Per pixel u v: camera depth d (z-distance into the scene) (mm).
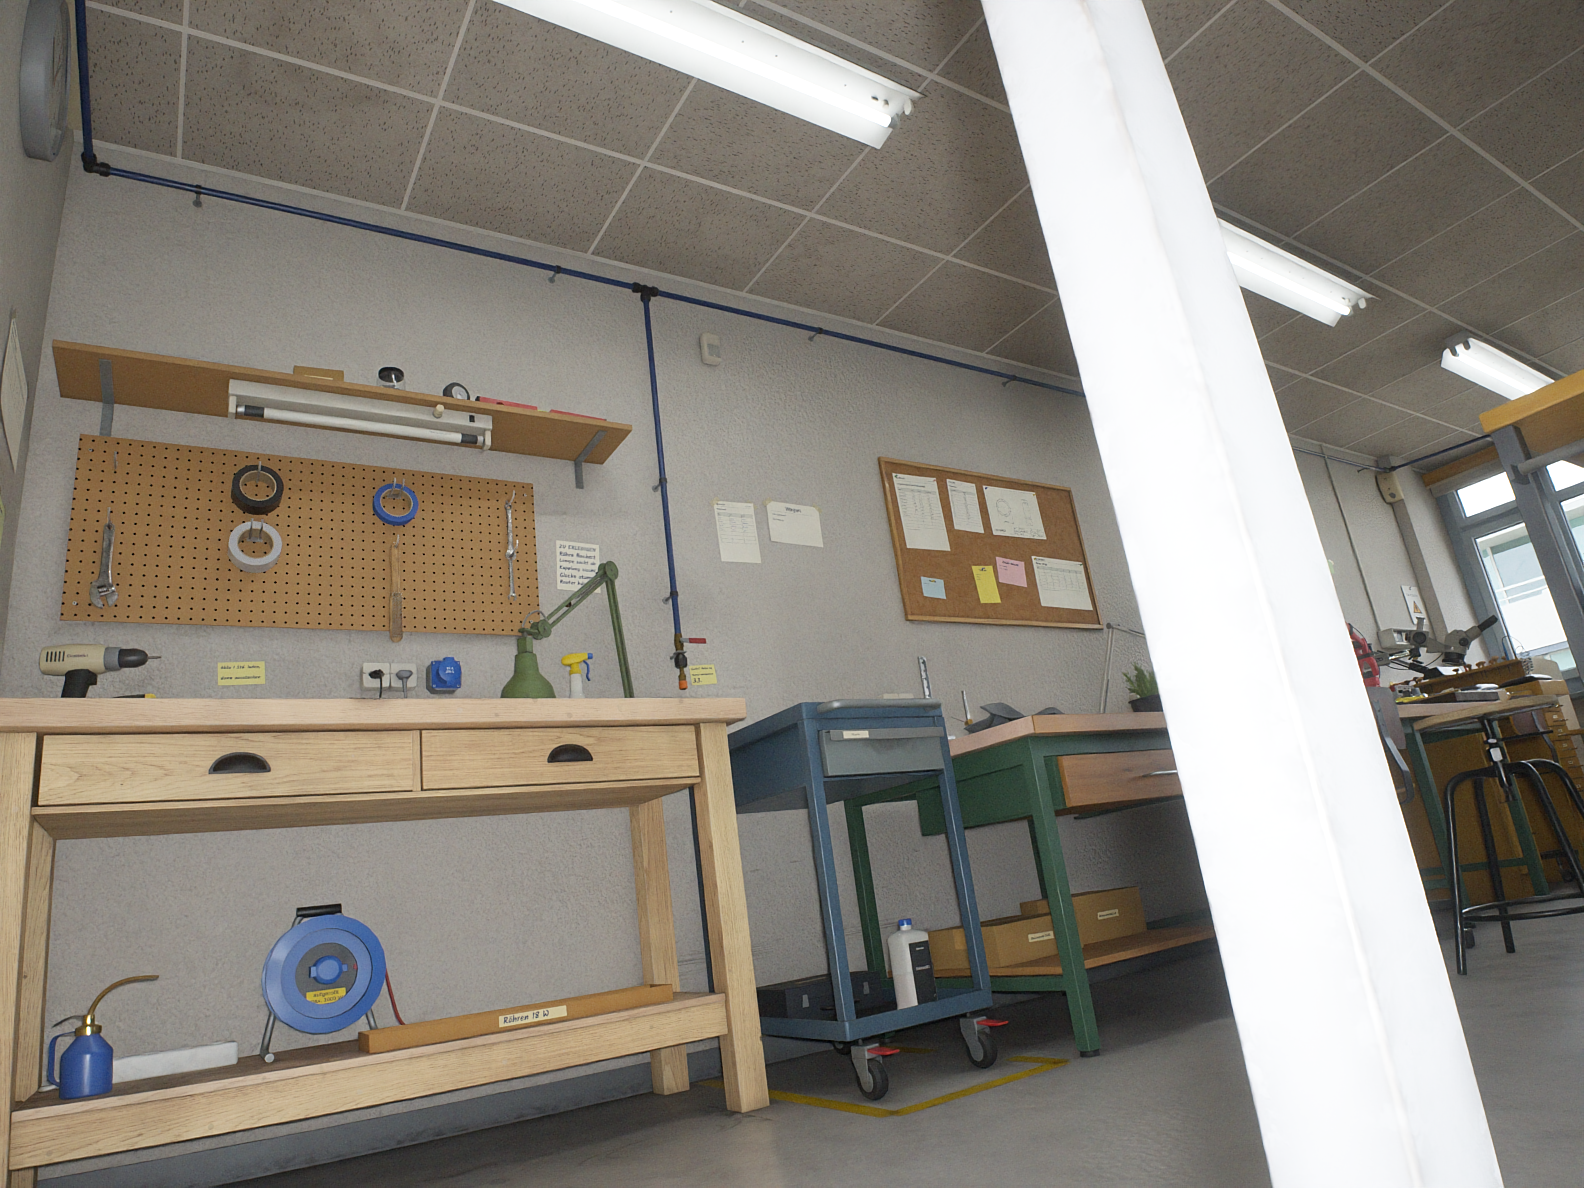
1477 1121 228
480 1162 1871
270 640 2309
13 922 1501
